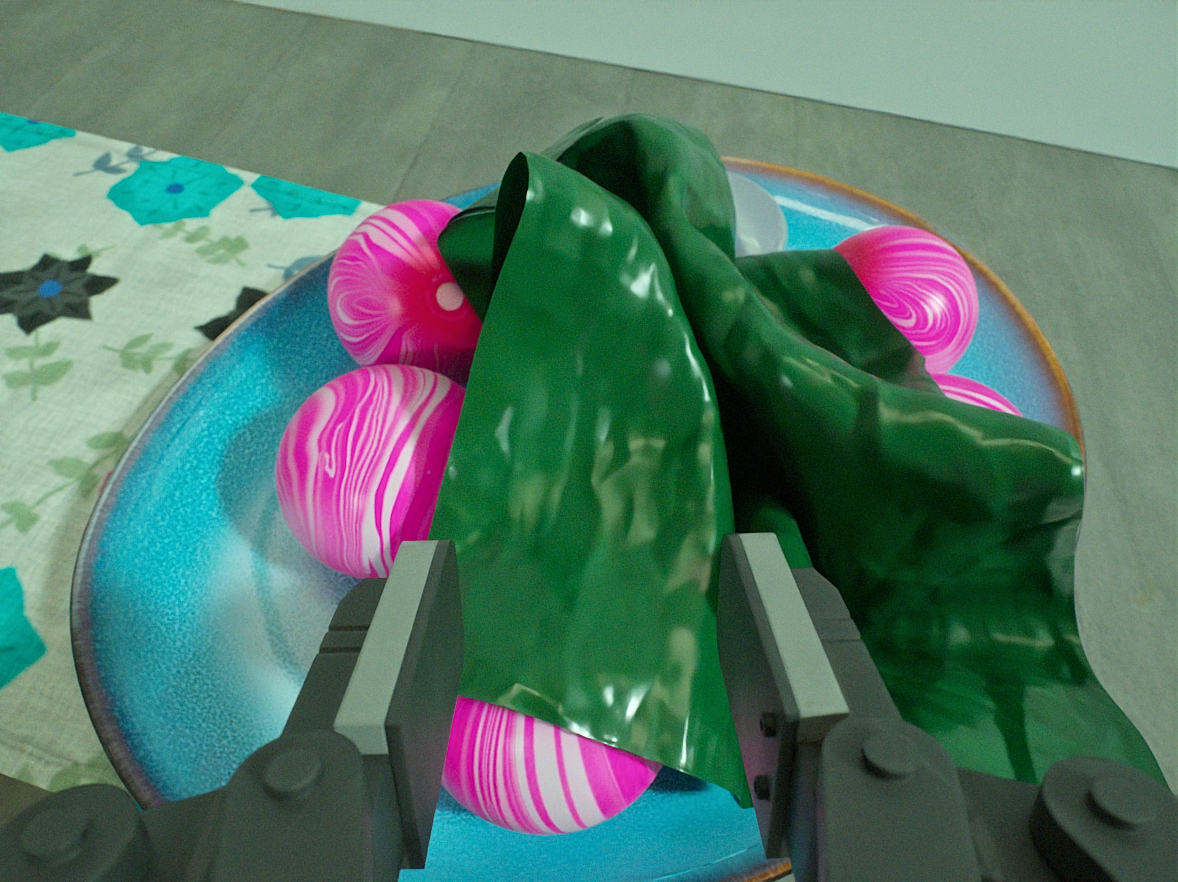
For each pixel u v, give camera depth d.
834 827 0.065
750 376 0.197
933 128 0.479
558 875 0.192
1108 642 0.275
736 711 0.105
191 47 0.445
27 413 0.283
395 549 0.212
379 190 0.384
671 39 0.466
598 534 0.196
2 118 0.386
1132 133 0.470
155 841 0.070
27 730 0.219
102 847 0.064
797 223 0.372
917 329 0.270
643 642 0.177
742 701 0.100
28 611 0.239
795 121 0.465
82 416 0.285
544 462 0.203
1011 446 0.170
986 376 0.324
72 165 0.370
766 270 0.298
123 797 0.069
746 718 0.098
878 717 0.077
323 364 0.292
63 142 0.380
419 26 0.480
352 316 0.255
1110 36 0.430
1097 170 0.471
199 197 0.365
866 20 0.442
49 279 0.324
